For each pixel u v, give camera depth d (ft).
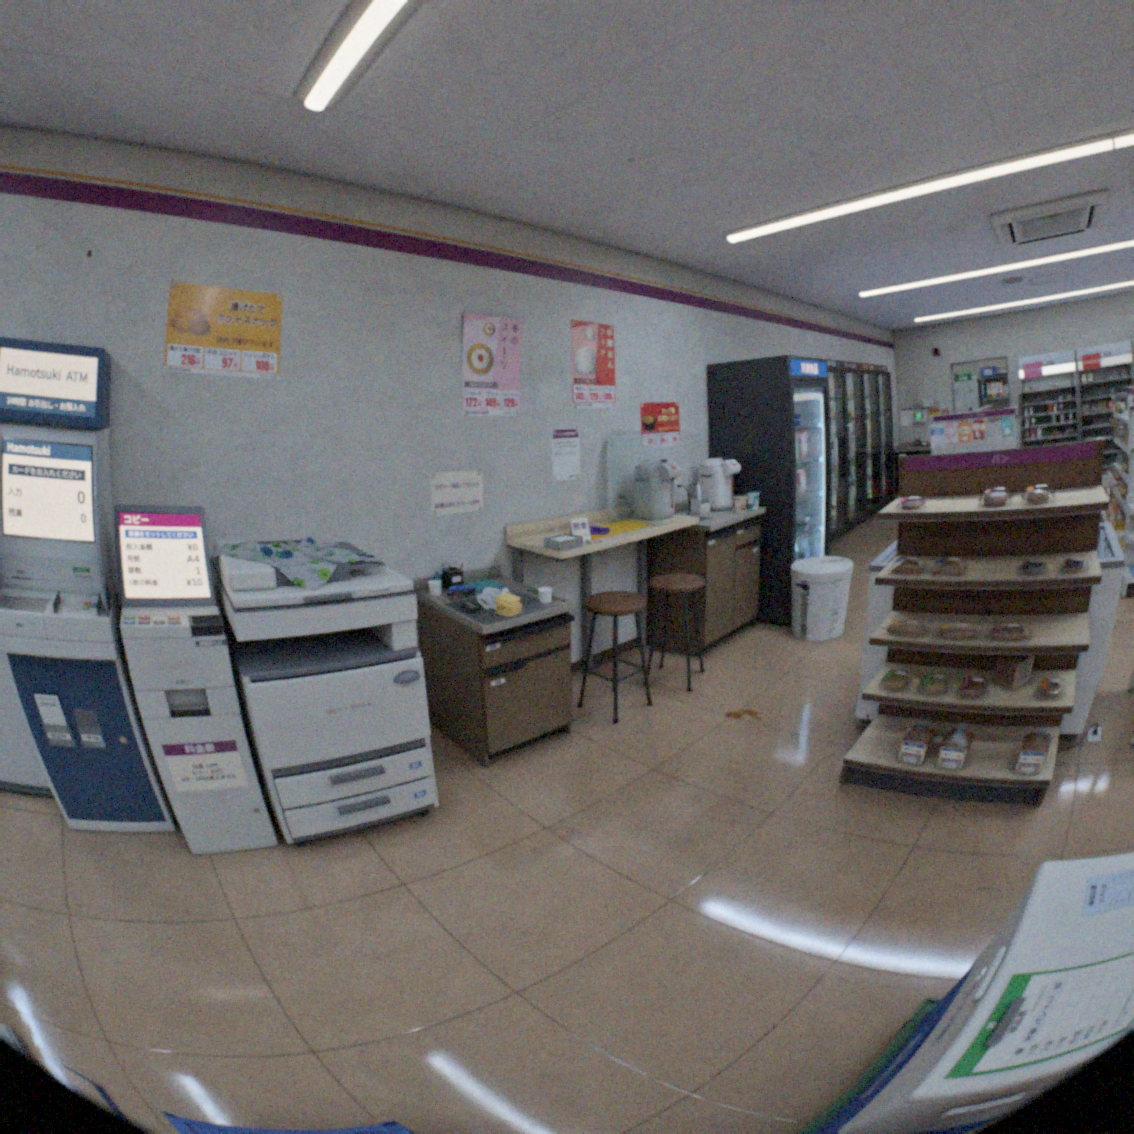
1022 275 14.058
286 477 6.967
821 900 2.833
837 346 20.009
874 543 16.938
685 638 9.466
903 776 4.299
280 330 7.226
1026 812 2.747
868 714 6.101
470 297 9.453
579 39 5.066
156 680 3.570
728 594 10.673
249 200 7.091
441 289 9.097
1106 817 1.732
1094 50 3.655
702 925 2.877
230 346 6.705
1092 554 3.968
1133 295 15.700
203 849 3.108
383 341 8.290
